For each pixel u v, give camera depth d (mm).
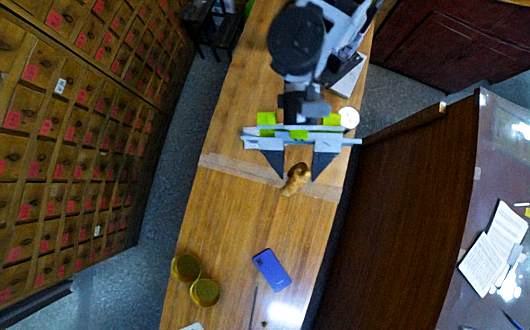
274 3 654
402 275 726
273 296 595
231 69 636
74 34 574
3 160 479
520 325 488
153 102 1214
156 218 1458
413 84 1549
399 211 869
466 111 597
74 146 742
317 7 148
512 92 1570
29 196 575
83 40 617
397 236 833
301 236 607
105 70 779
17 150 508
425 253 647
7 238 528
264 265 592
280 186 615
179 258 595
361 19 201
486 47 921
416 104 1538
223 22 1303
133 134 1118
